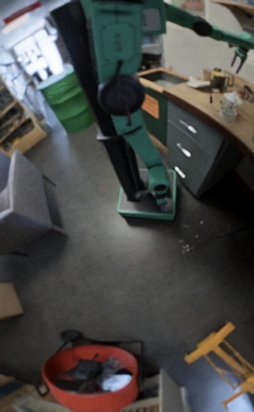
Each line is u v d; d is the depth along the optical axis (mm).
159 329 890
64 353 651
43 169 1797
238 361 521
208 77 589
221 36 231
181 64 948
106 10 71
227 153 692
